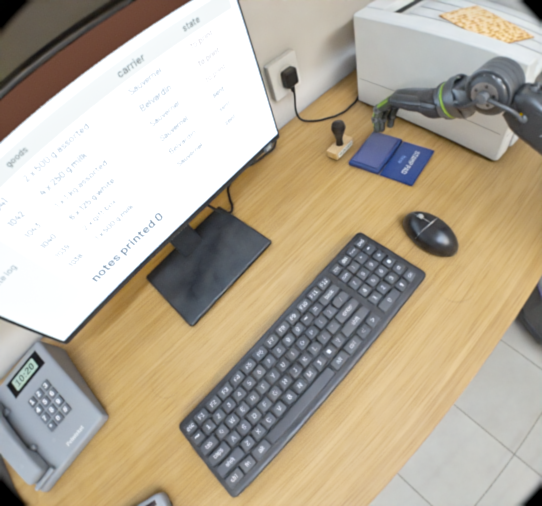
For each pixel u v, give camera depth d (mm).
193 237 601
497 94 353
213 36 386
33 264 364
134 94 355
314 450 406
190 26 357
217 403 447
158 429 471
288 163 700
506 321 423
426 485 884
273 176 691
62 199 355
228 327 532
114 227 427
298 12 616
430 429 383
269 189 674
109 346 572
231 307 550
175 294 580
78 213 378
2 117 266
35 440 467
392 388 421
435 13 582
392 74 607
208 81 417
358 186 617
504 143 519
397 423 397
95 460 466
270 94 697
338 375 437
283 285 546
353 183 624
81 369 562
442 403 395
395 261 495
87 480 451
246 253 587
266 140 560
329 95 794
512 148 570
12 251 337
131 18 306
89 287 444
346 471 383
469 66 468
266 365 459
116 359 554
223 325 536
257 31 583
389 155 625
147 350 548
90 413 485
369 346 448
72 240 390
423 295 476
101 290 463
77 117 322
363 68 656
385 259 499
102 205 398
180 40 358
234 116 481
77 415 484
